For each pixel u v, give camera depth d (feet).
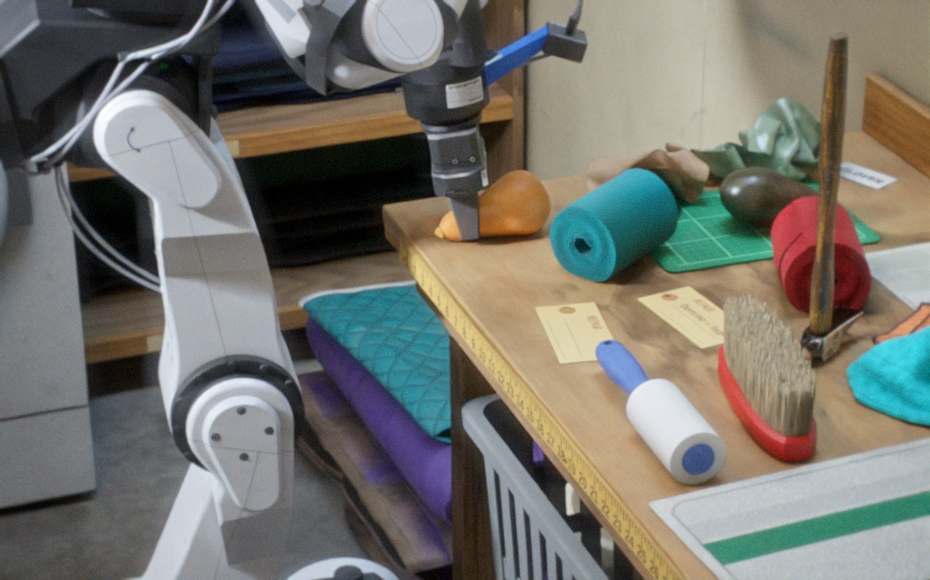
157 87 7.501
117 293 12.672
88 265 12.543
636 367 6.911
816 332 7.146
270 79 12.385
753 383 6.733
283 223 12.916
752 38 9.755
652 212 7.728
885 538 6.245
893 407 6.883
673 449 6.457
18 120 7.427
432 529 10.608
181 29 7.408
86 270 12.483
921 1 8.408
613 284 7.683
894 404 6.901
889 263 7.800
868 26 8.803
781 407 6.592
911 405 6.877
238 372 7.985
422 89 7.677
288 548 11.065
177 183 7.555
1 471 11.211
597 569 7.446
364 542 11.031
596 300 7.578
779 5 9.472
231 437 7.966
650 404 6.640
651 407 6.628
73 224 8.064
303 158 12.821
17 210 10.557
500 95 12.431
